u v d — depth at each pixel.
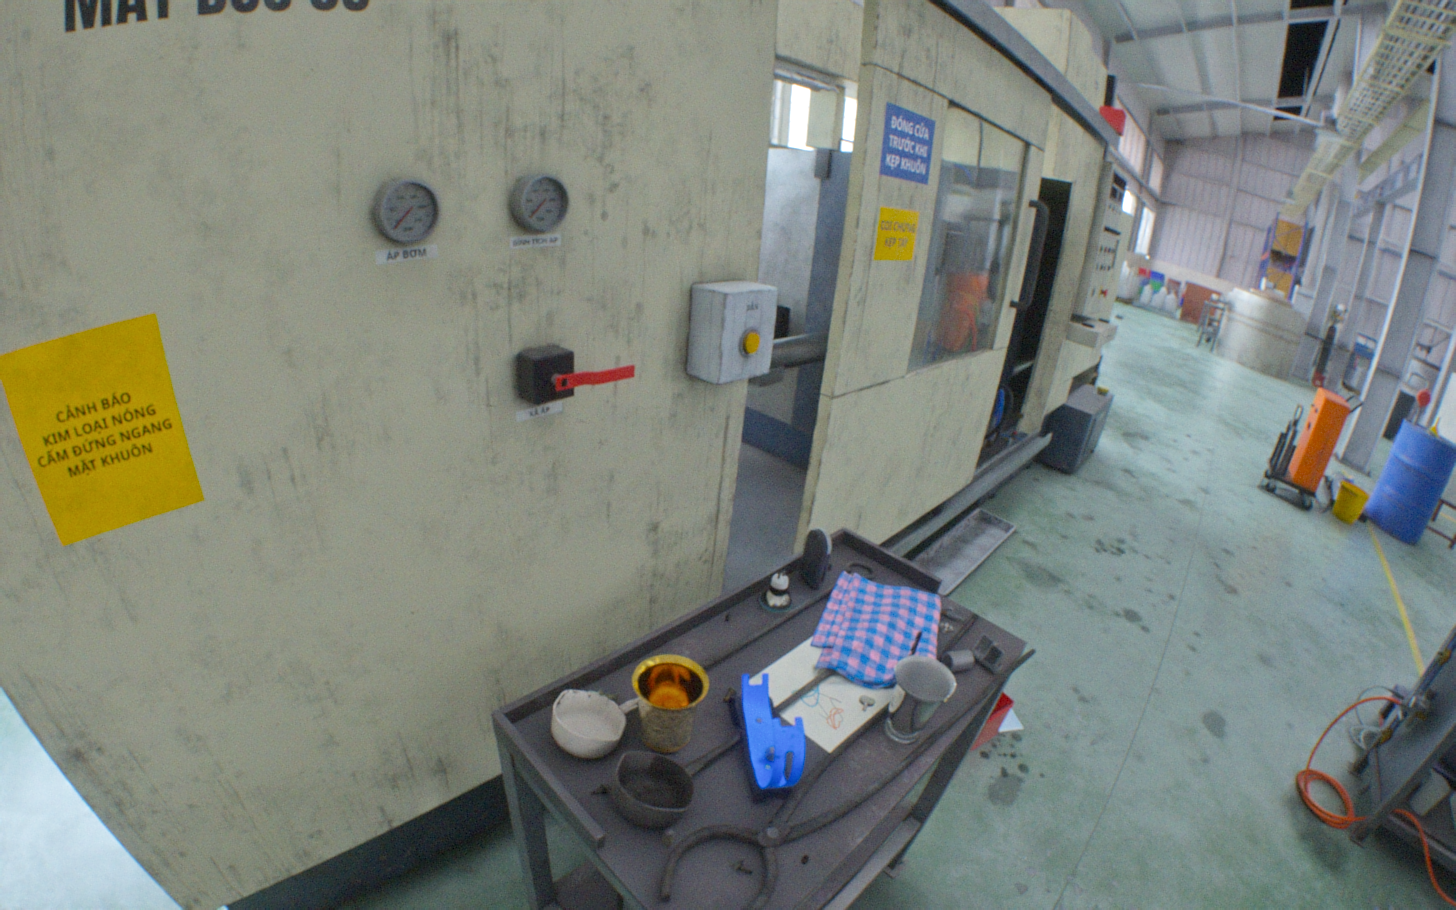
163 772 0.629
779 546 1.771
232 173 0.455
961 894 1.208
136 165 0.396
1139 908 1.082
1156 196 16.787
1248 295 7.720
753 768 0.713
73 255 0.392
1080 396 3.372
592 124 0.661
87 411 0.451
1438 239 2.642
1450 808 0.851
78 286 0.405
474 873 1.277
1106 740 1.574
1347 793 1.181
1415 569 2.353
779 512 1.943
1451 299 6.838
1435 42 1.811
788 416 2.198
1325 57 6.847
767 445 2.322
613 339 0.824
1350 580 2.279
